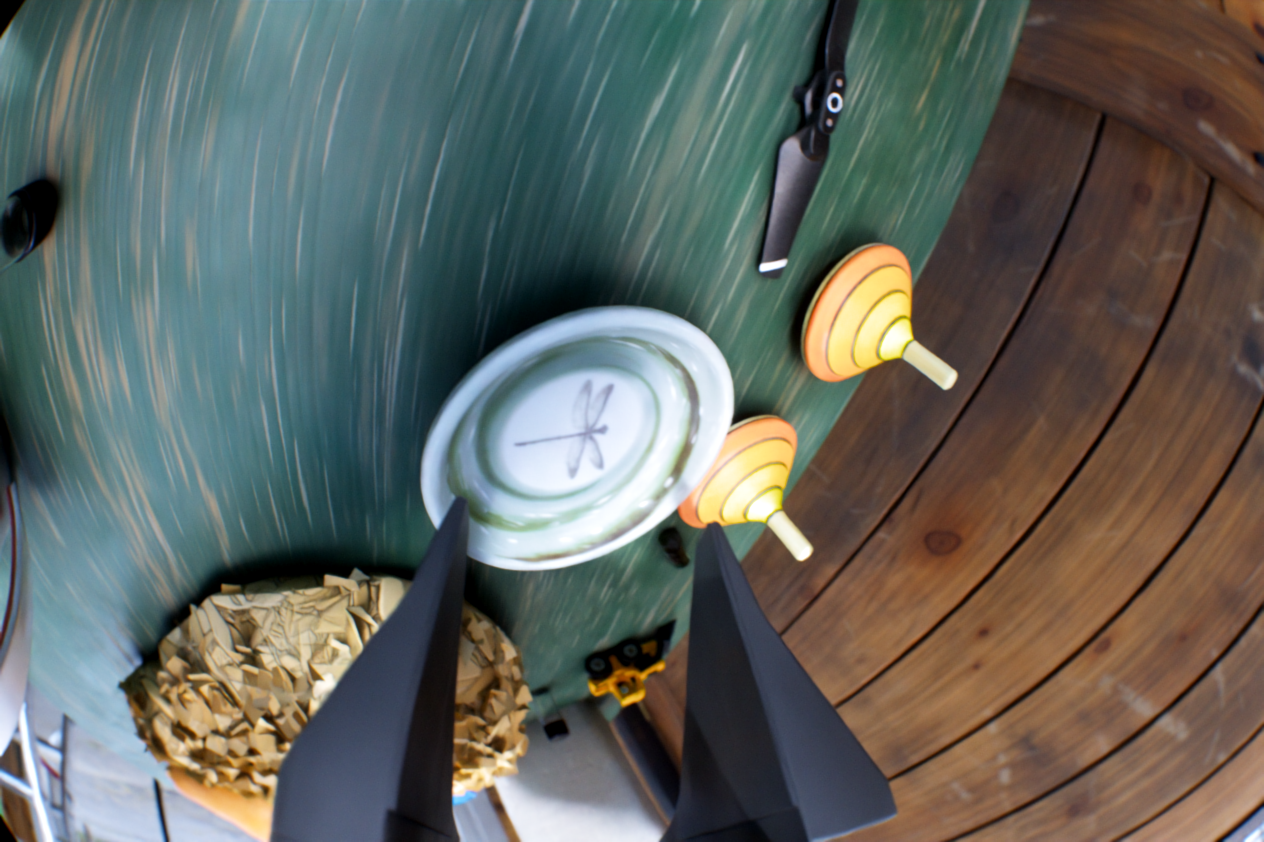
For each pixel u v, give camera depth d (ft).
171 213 0.181
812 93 0.347
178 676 0.303
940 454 1.403
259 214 0.226
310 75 0.187
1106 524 0.904
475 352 0.389
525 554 0.488
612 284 0.413
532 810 0.930
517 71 0.257
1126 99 0.611
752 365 0.579
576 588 0.721
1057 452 1.058
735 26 0.292
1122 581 0.833
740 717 0.273
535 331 0.324
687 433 0.523
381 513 0.442
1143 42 0.446
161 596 0.327
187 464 0.287
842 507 1.739
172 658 0.303
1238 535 0.490
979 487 1.281
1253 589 0.399
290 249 0.254
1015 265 1.138
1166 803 0.399
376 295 0.313
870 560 1.621
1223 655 0.444
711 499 0.591
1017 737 1.021
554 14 0.237
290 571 0.420
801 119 0.380
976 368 1.289
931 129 0.455
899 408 1.538
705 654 0.342
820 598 1.803
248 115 0.179
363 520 0.435
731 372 0.568
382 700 0.197
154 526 0.288
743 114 0.354
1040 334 1.092
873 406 1.627
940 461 1.403
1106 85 0.653
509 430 0.425
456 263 0.331
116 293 0.177
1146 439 0.803
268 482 0.348
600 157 0.330
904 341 0.490
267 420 0.317
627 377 0.454
